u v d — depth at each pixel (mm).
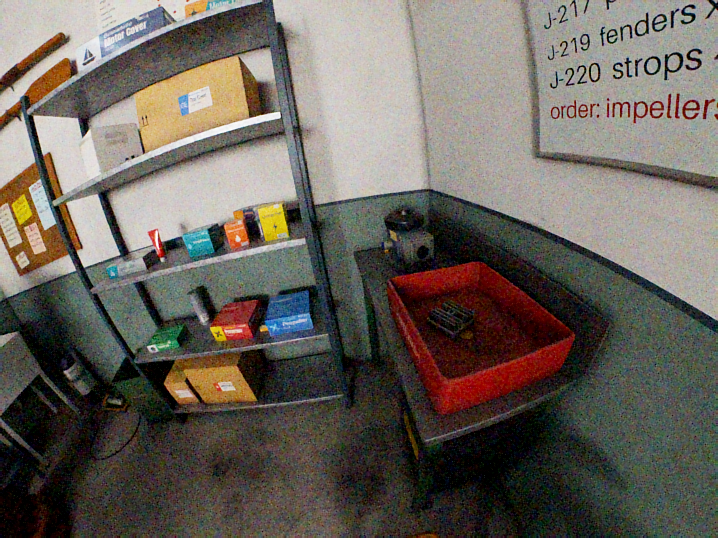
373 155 1115
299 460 1086
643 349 286
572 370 448
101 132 653
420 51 856
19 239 919
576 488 411
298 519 818
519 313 601
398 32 849
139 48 503
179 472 1001
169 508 810
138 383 1152
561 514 440
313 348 1586
